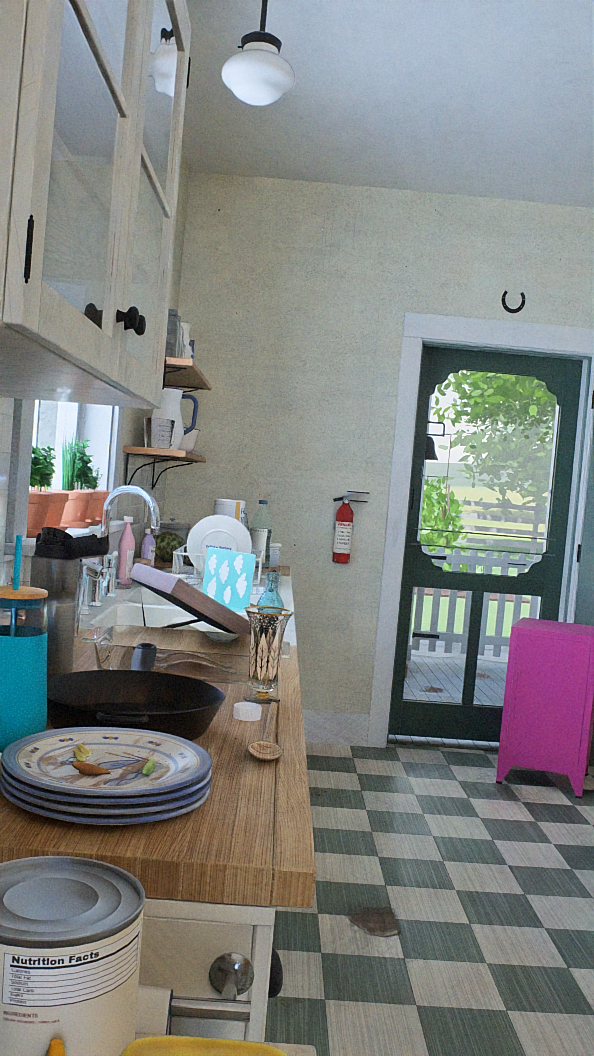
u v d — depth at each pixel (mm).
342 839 3285
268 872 857
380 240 4393
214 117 3677
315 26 2865
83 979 462
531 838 3435
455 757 4445
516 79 3112
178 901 859
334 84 3280
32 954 452
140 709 1367
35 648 1121
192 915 859
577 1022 2206
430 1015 2195
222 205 4373
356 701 4515
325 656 4501
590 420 4449
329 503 4460
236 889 857
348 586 4483
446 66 3064
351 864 3069
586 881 3069
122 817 899
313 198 4378
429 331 4399
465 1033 2128
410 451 4433
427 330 4399
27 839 870
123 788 900
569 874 3119
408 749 4521
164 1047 334
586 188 4133
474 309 4418
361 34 2892
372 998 2252
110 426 2958
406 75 3158
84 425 2956
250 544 3193
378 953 2481
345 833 3345
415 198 4385
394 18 2773
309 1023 2123
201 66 3217
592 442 4369
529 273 4412
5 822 907
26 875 530
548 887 2999
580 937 2658
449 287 4410
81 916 486
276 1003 2196
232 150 4039
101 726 1175
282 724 1372
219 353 4412
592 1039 2136
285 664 1832
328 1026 2117
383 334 4418
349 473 4453
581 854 3310
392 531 4453
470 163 3955
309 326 4411
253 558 2674
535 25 2737
